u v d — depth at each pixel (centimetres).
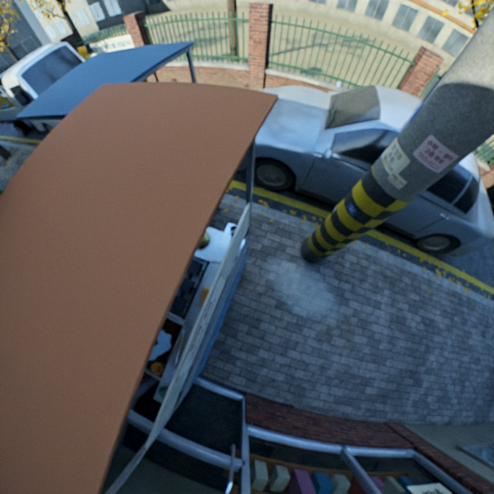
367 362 178.7
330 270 219.2
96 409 18.7
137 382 21.1
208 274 115.4
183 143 35.5
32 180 34.8
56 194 32.4
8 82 171.4
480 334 172.5
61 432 16.4
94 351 22.0
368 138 144.1
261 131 190.8
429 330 185.2
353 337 190.4
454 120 38.3
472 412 129.6
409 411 149.2
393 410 152.9
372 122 140.1
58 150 38.1
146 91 45.5
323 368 179.8
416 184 67.8
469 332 176.5
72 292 25.0
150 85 47.0
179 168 33.1
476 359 159.6
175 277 26.1
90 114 43.4
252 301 208.3
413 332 186.6
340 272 218.1
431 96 43.6
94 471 14.5
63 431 16.5
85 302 24.6
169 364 96.3
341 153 163.2
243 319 201.5
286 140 180.3
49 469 13.0
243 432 106.7
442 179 130.3
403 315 195.4
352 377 173.7
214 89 43.7
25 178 35.4
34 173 35.7
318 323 198.0
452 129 40.6
